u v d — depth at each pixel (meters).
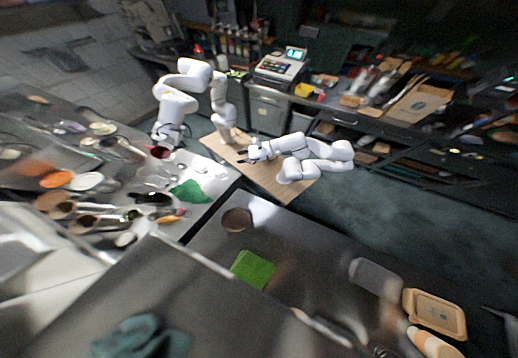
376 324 0.534
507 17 1.943
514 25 1.971
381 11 2.335
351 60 2.783
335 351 0.247
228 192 0.865
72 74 1.460
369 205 1.658
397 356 0.453
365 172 1.897
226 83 0.739
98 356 0.219
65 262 0.467
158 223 0.664
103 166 0.855
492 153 0.993
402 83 3.027
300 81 1.363
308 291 0.578
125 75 1.789
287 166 0.762
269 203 0.766
